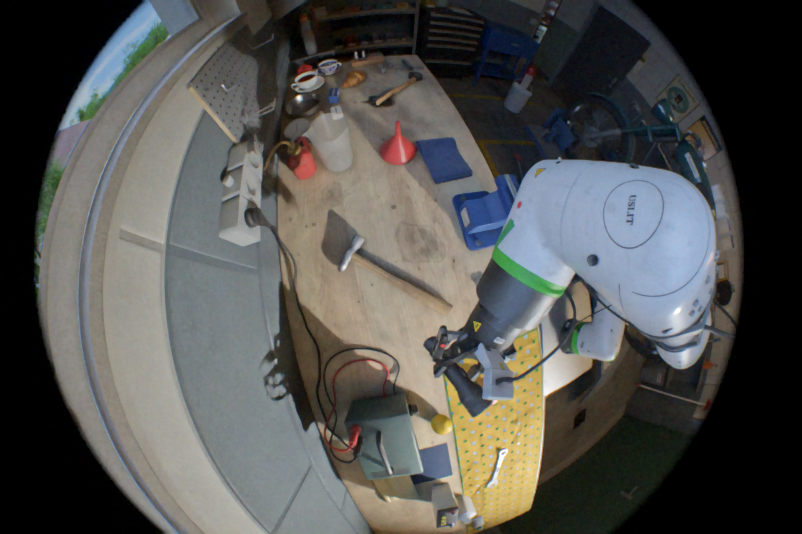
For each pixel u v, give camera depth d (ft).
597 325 1.405
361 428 1.076
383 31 4.463
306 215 1.786
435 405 1.446
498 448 1.301
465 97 5.944
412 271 1.680
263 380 1.015
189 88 0.520
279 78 1.952
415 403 1.453
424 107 2.078
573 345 1.682
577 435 3.381
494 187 1.846
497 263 0.667
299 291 1.647
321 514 0.677
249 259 1.245
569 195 0.354
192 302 0.662
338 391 1.476
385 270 1.616
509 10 2.956
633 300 0.178
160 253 0.508
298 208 1.801
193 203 0.740
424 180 1.852
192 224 0.731
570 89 5.482
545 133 3.489
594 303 3.089
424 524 1.029
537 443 1.270
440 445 1.348
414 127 1.999
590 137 2.605
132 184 0.335
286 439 0.935
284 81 2.153
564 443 3.376
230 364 0.792
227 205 0.978
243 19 0.736
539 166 0.530
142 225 0.410
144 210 0.417
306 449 1.081
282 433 0.933
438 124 2.014
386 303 1.629
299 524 0.448
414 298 1.636
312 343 1.560
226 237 0.980
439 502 0.959
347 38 4.183
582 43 2.906
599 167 0.277
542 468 3.199
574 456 3.114
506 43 3.851
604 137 2.345
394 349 1.554
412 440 1.053
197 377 0.543
